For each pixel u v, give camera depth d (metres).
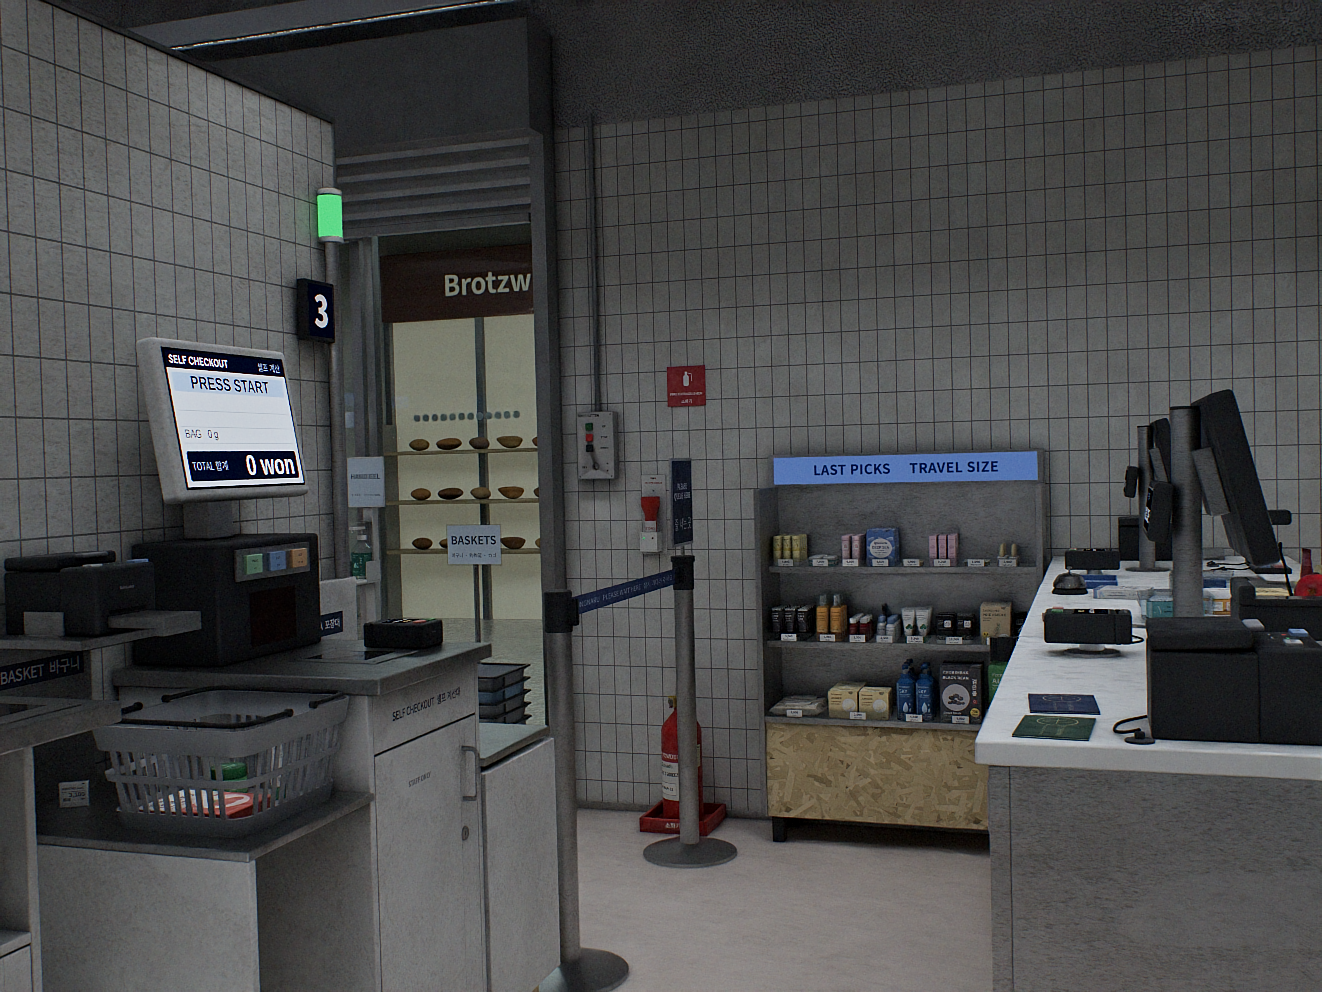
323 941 2.331
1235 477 1.785
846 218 4.426
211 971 1.975
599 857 4.201
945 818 4.124
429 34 4.650
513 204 4.714
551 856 3.011
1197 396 4.099
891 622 4.214
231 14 4.067
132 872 2.015
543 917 2.963
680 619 4.167
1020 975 1.573
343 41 5.009
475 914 2.666
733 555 4.593
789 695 4.526
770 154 4.501
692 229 4.598
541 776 2.965
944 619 4.152
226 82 2.805
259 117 2.914
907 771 4.157
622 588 3.657
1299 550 4.022
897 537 4.315
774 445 4.532
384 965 2.327
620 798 4.759
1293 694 1.503
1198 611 1.956
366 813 2.294
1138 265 4.140
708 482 4.612
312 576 2.723
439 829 2.527
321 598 3.047
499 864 2.752
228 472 2.543
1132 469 3.597
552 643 3.200
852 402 4.441
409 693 2.426
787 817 4.492
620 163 4.674
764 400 4.538
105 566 2.170
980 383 4.306
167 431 2.408
